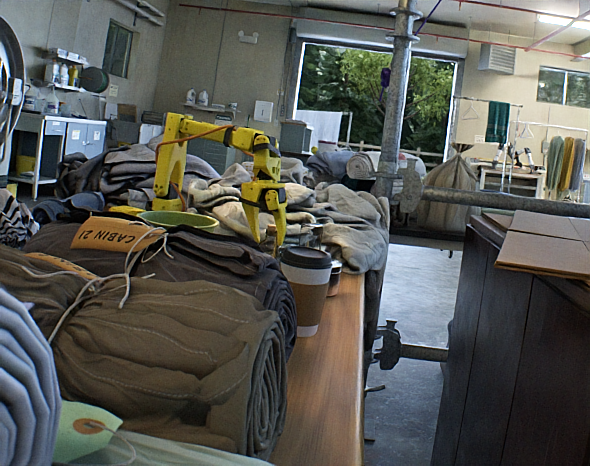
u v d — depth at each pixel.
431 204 1.923
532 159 9.437
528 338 0.773
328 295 0.825
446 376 1.319
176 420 0.300
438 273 4.459
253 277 0.503
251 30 9.303
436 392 2.129
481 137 9.409
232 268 0.507
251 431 0.307
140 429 0.295
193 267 0.510
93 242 0.510
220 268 0.516
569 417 0.579
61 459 0.168
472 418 1.002
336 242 1.028
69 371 0.304
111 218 0.548
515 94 9.472
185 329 0.320
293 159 2.253
